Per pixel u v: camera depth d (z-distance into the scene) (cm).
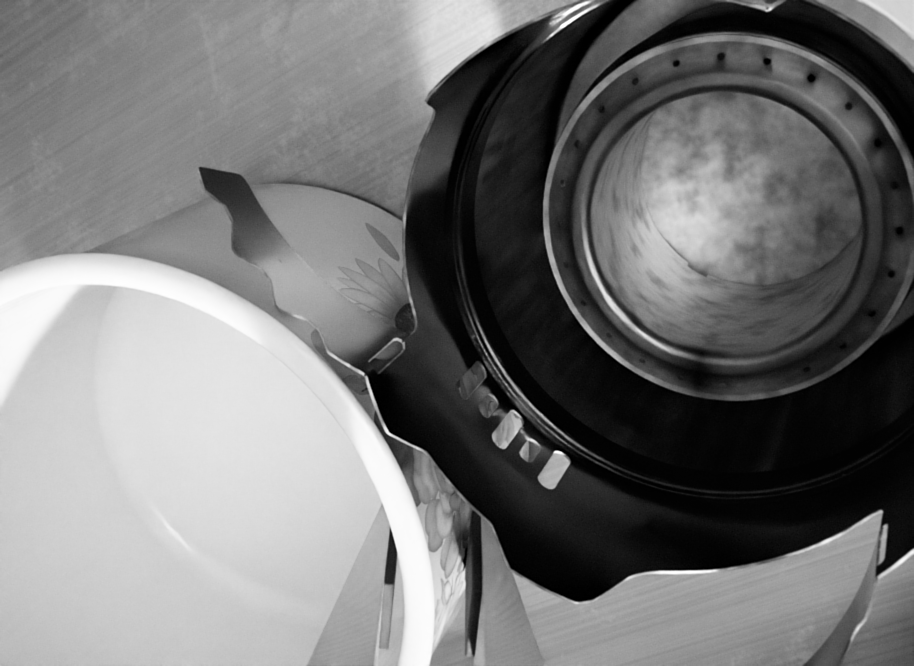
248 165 33.9
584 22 27.2
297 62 32.5
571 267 26.5
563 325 29.5
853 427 26.2
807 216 29.5
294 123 33.1
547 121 30.4
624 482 25.7
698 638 33.8
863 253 24.5
